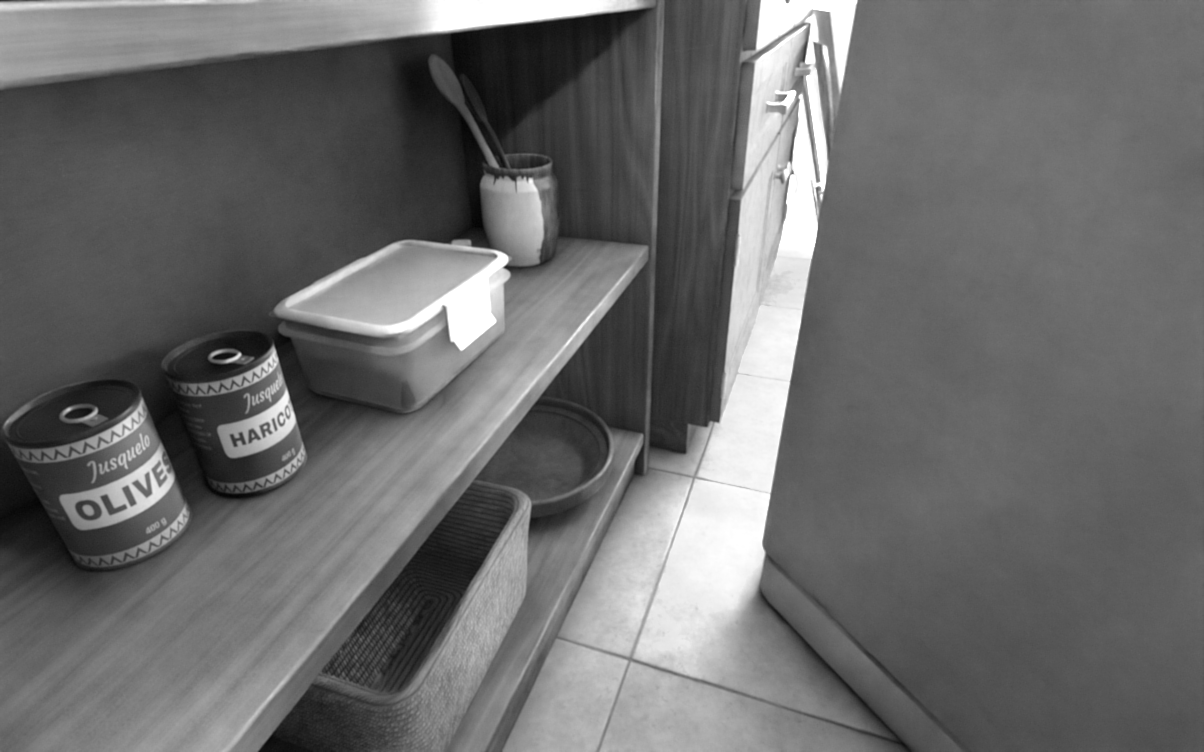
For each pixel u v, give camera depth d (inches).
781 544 35.23
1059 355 20.33
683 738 31.38
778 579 36.22
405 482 20.71
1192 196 16.59
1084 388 19.91
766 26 37.13
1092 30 17.64
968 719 26.79
